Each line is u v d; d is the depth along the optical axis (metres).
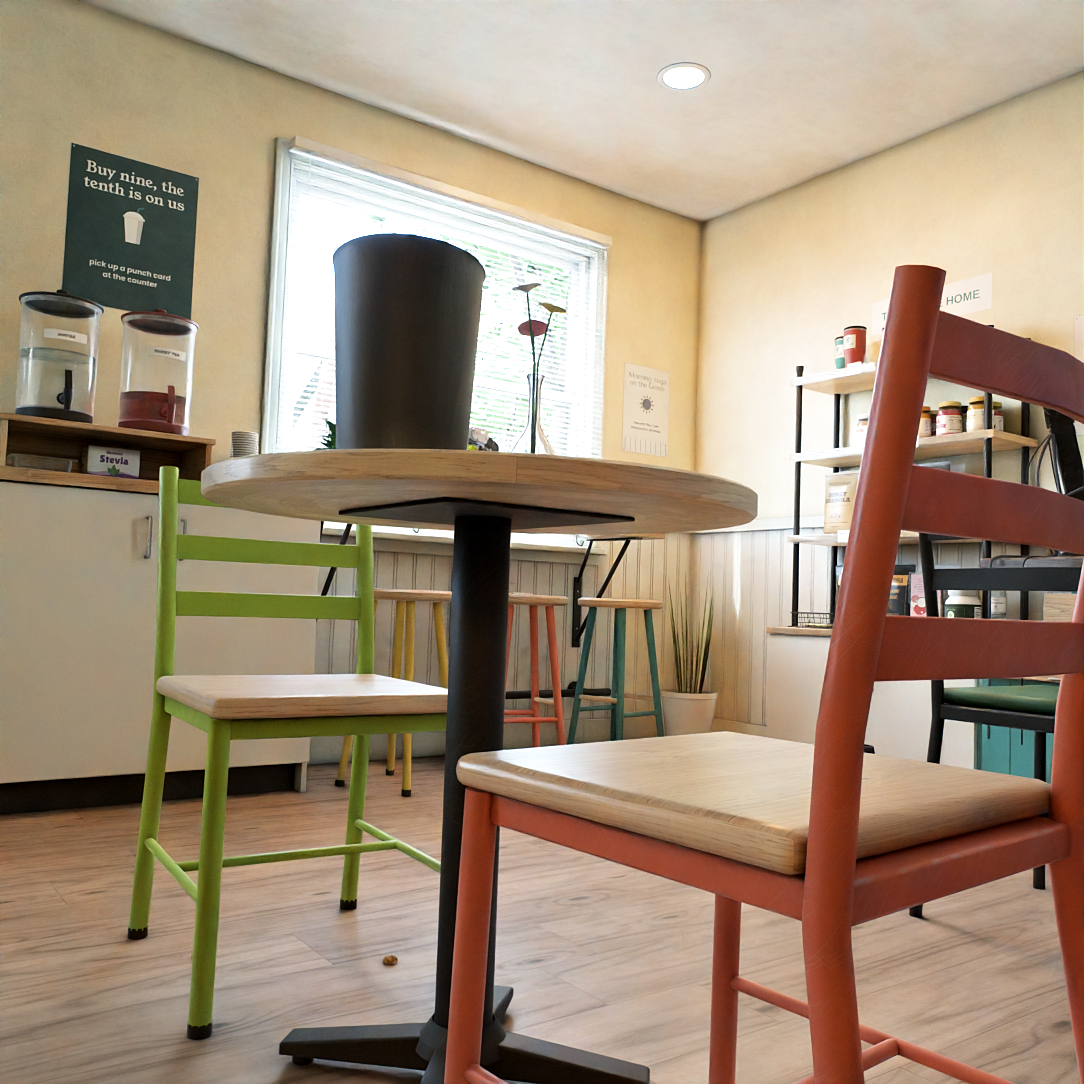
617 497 1.048
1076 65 3.326
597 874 2.229
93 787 2.736
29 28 3.078
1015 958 1.773
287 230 3.548
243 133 3.470
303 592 3.036
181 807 2.767
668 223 4.668
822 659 3.601
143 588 2.761
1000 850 0.790
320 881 2.097
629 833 0.789
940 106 3.624
